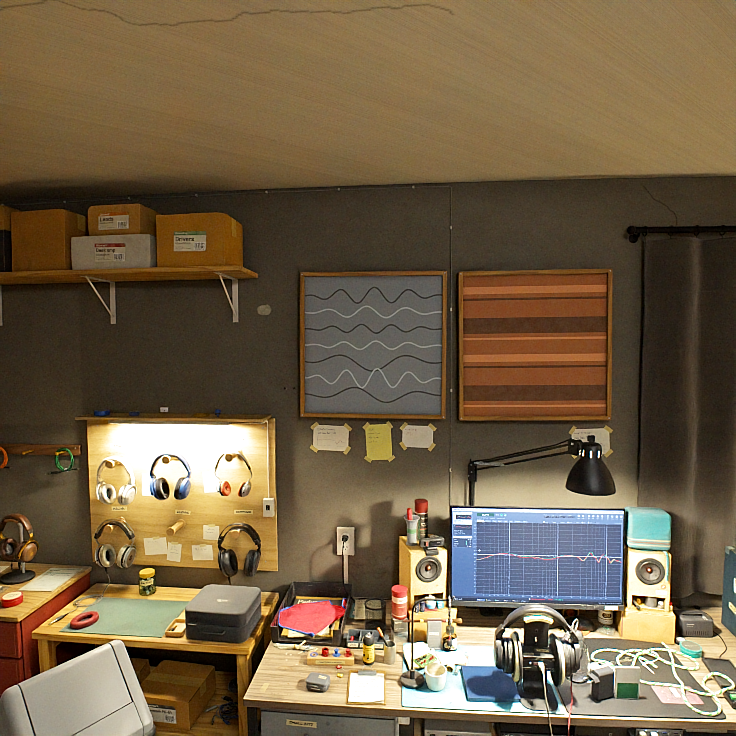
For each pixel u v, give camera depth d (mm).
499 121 1435
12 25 966
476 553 1775
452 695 1479
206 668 1990
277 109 1355
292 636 1769
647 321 1901
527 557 1758
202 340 2109
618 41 1042
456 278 1999
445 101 1315
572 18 968
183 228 1866
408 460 2052
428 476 2047
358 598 2064
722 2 909
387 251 2019
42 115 1359
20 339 2188
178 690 1857
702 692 1460
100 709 1430
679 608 1947
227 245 1883
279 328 2076
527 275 1915
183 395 2129
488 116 1403
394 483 2062
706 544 1910
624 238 1931
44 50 1055
